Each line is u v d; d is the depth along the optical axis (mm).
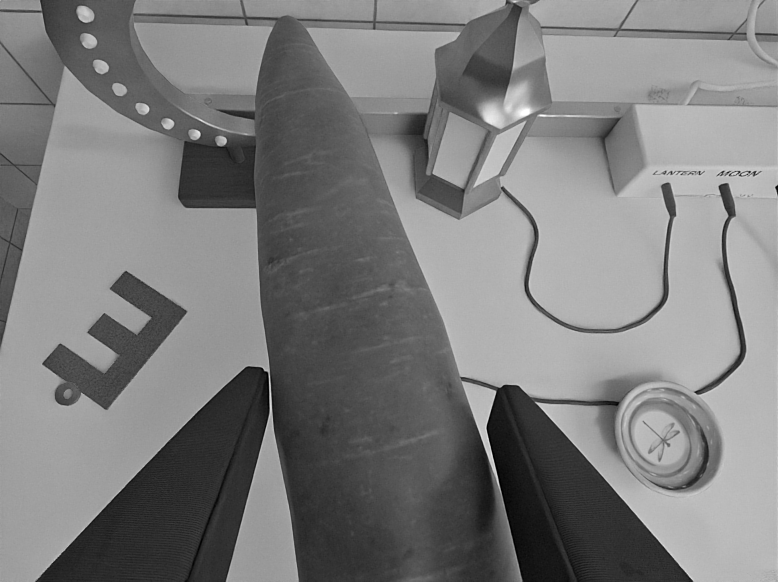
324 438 96
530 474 90
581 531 79
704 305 467
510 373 433
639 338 452
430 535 91
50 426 394
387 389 97
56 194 461
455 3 536
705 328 460
